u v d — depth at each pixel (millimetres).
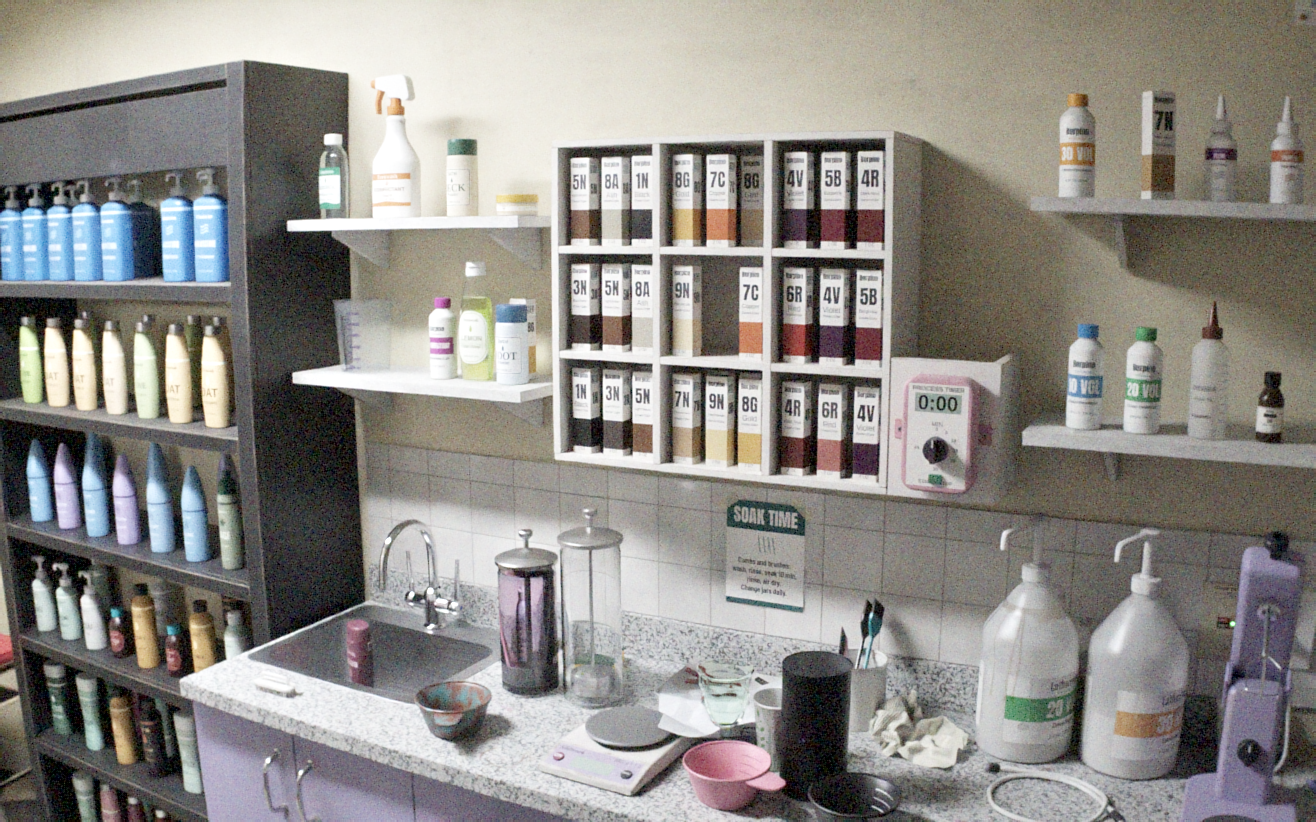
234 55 2455
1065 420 1681
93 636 2598
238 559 2323
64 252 2456
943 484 1645
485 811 1692
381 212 2116
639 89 2014
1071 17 1668
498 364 2045
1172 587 1704
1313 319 1568
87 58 2704
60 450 2572
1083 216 1704
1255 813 1425
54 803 2798
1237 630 1468
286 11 2368
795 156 1744
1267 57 1546
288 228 2168
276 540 2216
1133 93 1644
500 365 2041
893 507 1897
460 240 2231
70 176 2328
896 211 1682
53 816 2763
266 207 2133
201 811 2426
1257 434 1501
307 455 2285
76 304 2827
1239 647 1481
